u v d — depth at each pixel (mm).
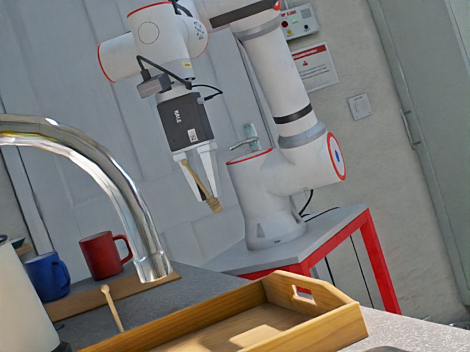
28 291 1316
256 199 2070
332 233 2034
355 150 3447
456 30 3036
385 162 3492
